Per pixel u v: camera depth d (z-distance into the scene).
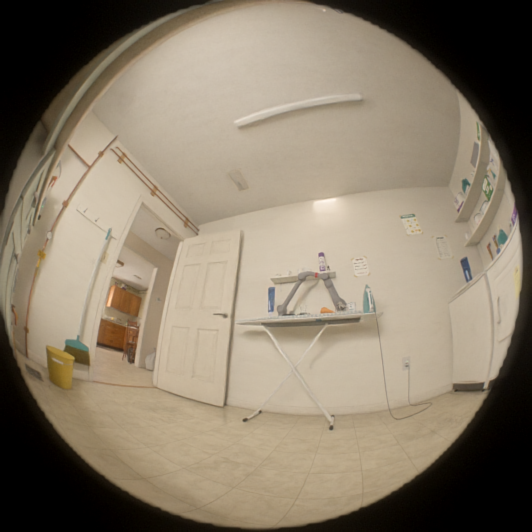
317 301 1.891
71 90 0.103
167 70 1.013
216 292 2.174
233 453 0.681
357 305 1.720
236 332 2.061
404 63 0.633
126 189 1.814
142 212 2.827
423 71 0.567
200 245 2.588
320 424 1.146
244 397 1.703
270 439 0.903
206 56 0.952
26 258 0.703
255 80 1.199
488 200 0.807
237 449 0.735
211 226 2.972
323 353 1.648
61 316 1.016
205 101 1.376
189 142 1.785
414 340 1.348
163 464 0.425
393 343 1.428
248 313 2.111
